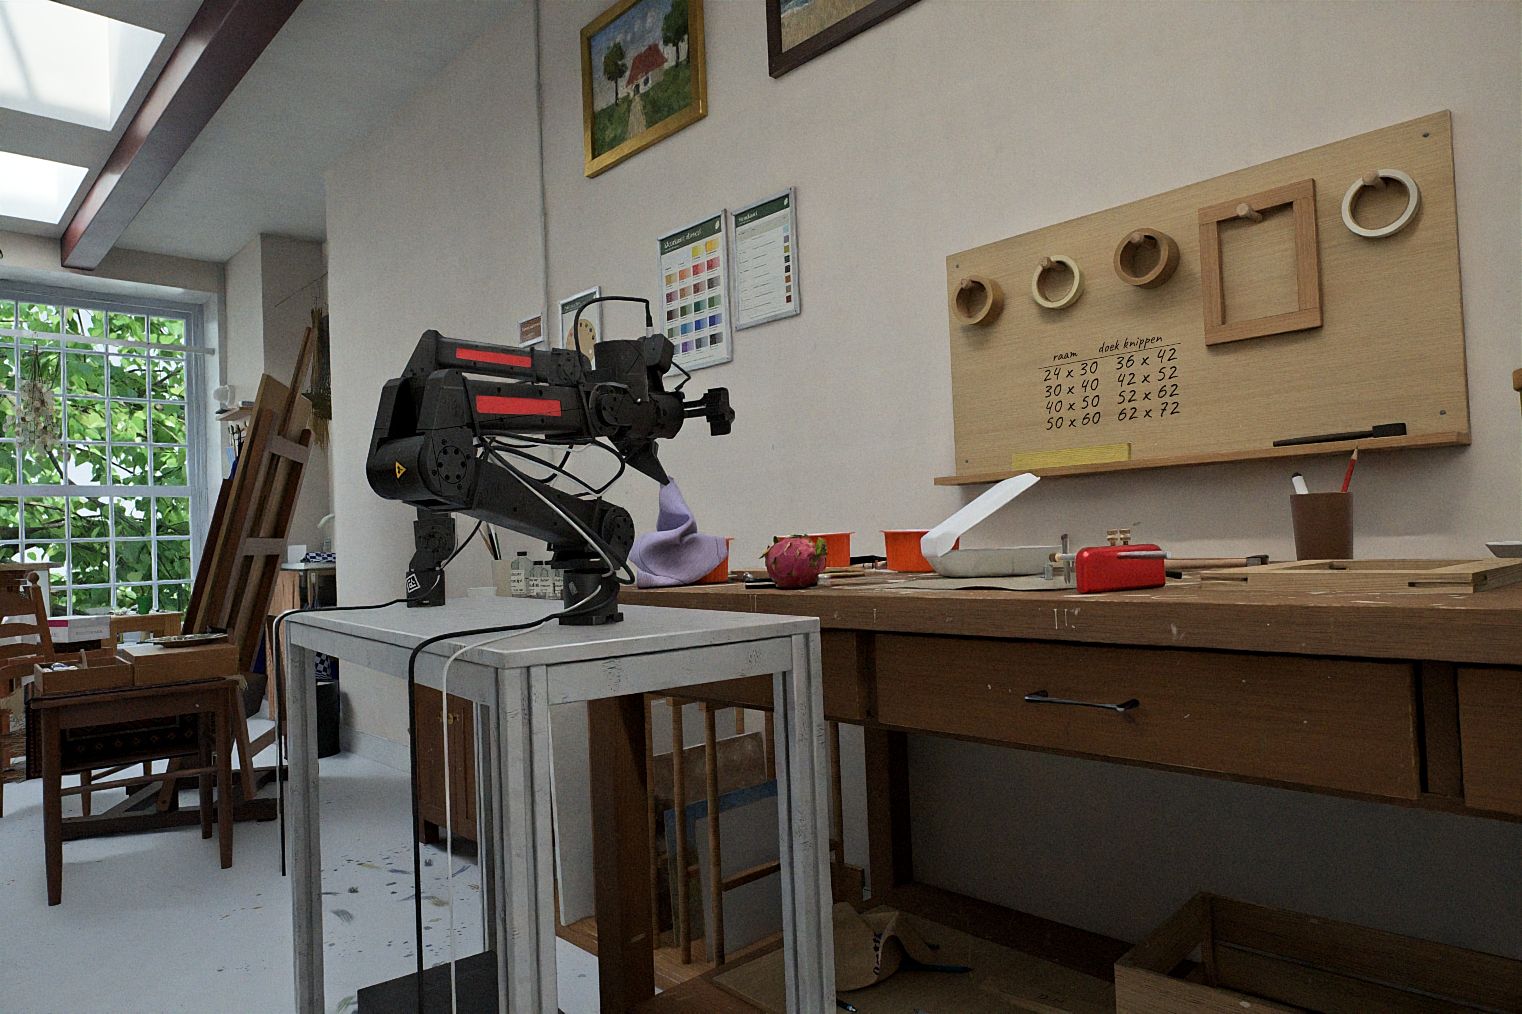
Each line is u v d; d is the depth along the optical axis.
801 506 2.413
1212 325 1.642
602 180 3.038
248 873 2.892
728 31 2.595
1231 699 0.885
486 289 3.601
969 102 2.038
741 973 1.671
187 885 2.808
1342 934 1.336
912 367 2.155
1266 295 1.596
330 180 4.762
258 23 3.159
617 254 2.982
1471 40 1.406
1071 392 1.853
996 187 1.992
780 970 1.676
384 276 4.291
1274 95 1.602
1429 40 1.444
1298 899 1.587
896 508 2.192
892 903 1.990
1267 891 1.622
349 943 2.340
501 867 0.848
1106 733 0.974
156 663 2.897
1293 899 1.593
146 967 2.249
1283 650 0.814
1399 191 1.458
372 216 4.383
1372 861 1.509
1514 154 1.371
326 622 1.374
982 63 2.014
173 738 3.286
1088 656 0.988
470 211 3.688
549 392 1.019
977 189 2.026
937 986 1.594
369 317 4.420
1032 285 1.881
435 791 3.016
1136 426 1.760
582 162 3.120
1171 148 1.728
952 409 2.078
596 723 1.627
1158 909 1.759
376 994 1.521
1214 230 1.638
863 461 2.263
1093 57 1.834
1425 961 1.270
